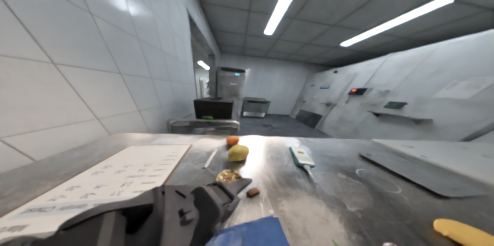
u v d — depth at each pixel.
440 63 1.151
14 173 0.250
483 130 0.915
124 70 0.515
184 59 1.046
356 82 1.949
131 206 0.067
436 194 0.286
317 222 0.200
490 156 0.543
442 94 1.117
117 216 0.059
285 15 1.329
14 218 0.170
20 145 0.283
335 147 0.517
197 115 1.009
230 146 0.449
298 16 1.328
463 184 0.315
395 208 0.239
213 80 2.529
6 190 0.212
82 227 0.050
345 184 0.295
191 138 0.492
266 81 3.339
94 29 0.395
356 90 1.865
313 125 2.751
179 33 0.915
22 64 0.273
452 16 1.152
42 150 0.317
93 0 0.384
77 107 0.376
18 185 0.224
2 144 0.260
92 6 0.383
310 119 2.885
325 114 2.462
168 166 0.306
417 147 0.584
